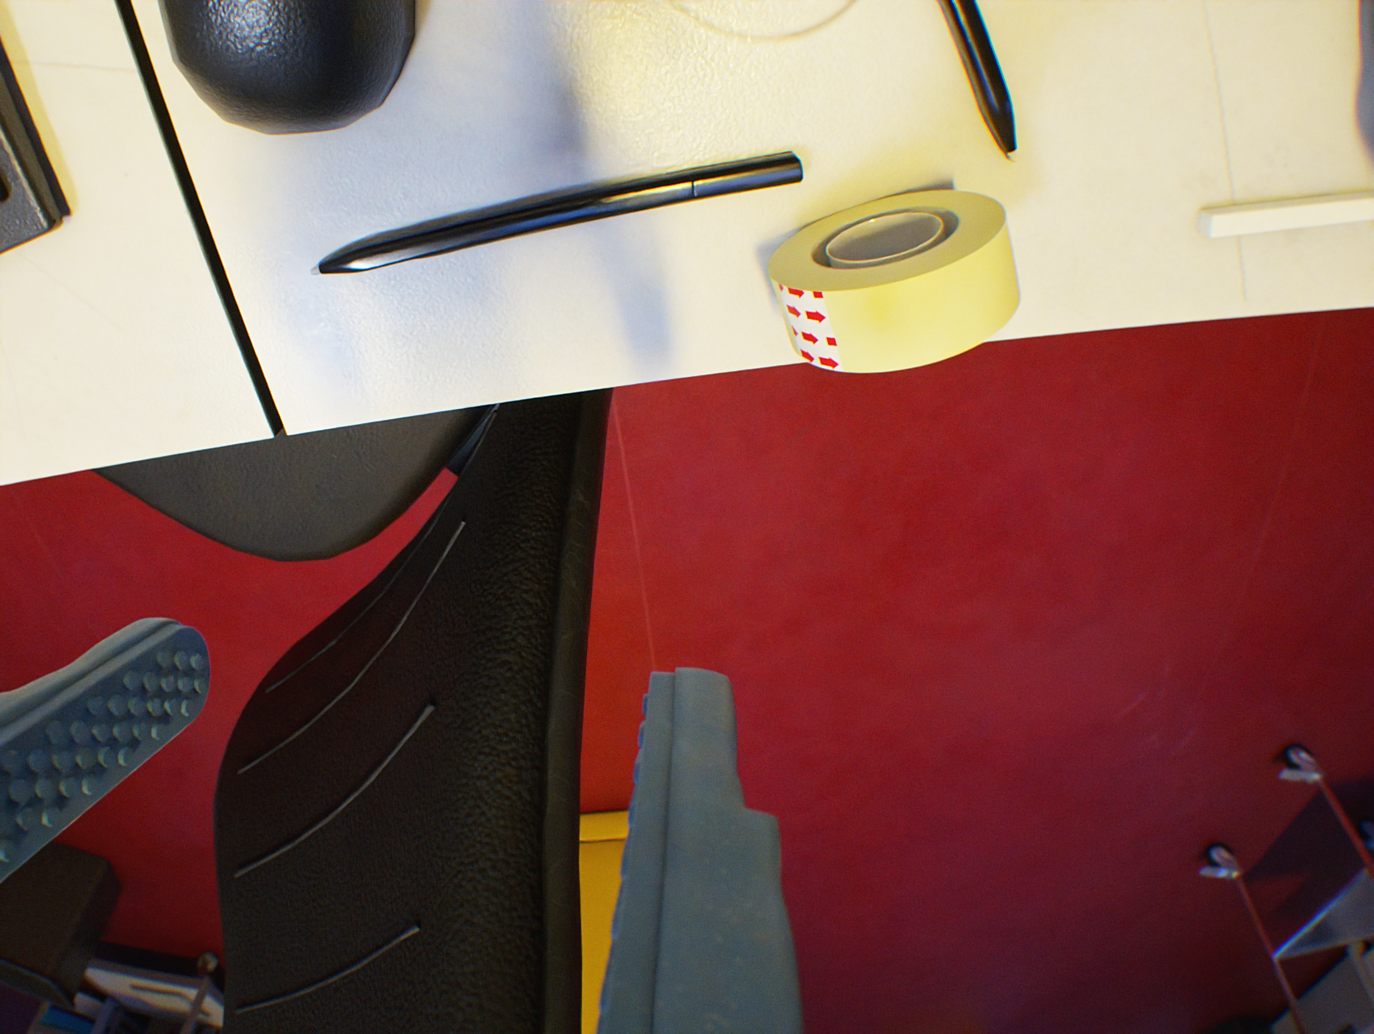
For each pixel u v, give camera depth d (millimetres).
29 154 198
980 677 1365
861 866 1761
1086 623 1250
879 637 1355
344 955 289
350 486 637
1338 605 1095
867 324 144
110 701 104
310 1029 284
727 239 189
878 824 1657
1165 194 154
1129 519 1119
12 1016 4672
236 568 1540
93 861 2441
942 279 133
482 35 172
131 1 185
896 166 170
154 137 199
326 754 396
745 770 1615
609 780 1703
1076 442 1071
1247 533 1073
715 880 61
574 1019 204
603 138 181
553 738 259
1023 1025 2259
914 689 1410
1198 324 917
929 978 2078
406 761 302
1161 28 133
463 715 274
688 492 1263
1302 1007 1985
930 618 1310
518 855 239
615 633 1456
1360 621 1099
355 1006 262
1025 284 177
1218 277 160
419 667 326
